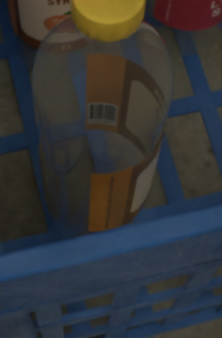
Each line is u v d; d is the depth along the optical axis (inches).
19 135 25.37
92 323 23.37
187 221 13.08
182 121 25.93
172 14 24.20
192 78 26.37
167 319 21.62
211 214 13.14
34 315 23.39
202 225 13.07
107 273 13.97
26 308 15.07
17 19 23.49
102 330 20.39
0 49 26.52
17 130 25.60
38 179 24.84
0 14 27.05
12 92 26.10
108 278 14.37
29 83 26.08
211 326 23.45
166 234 12.99
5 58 26.57
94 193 19.30
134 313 23.52
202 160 25.44
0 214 24.52
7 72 26.37
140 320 20.53
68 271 13.11
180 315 21.55
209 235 13.29
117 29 13.92
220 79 26.57
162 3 23.98
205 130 25.84
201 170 25.31
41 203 24.71
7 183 24.91
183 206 24.67
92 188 18.97
